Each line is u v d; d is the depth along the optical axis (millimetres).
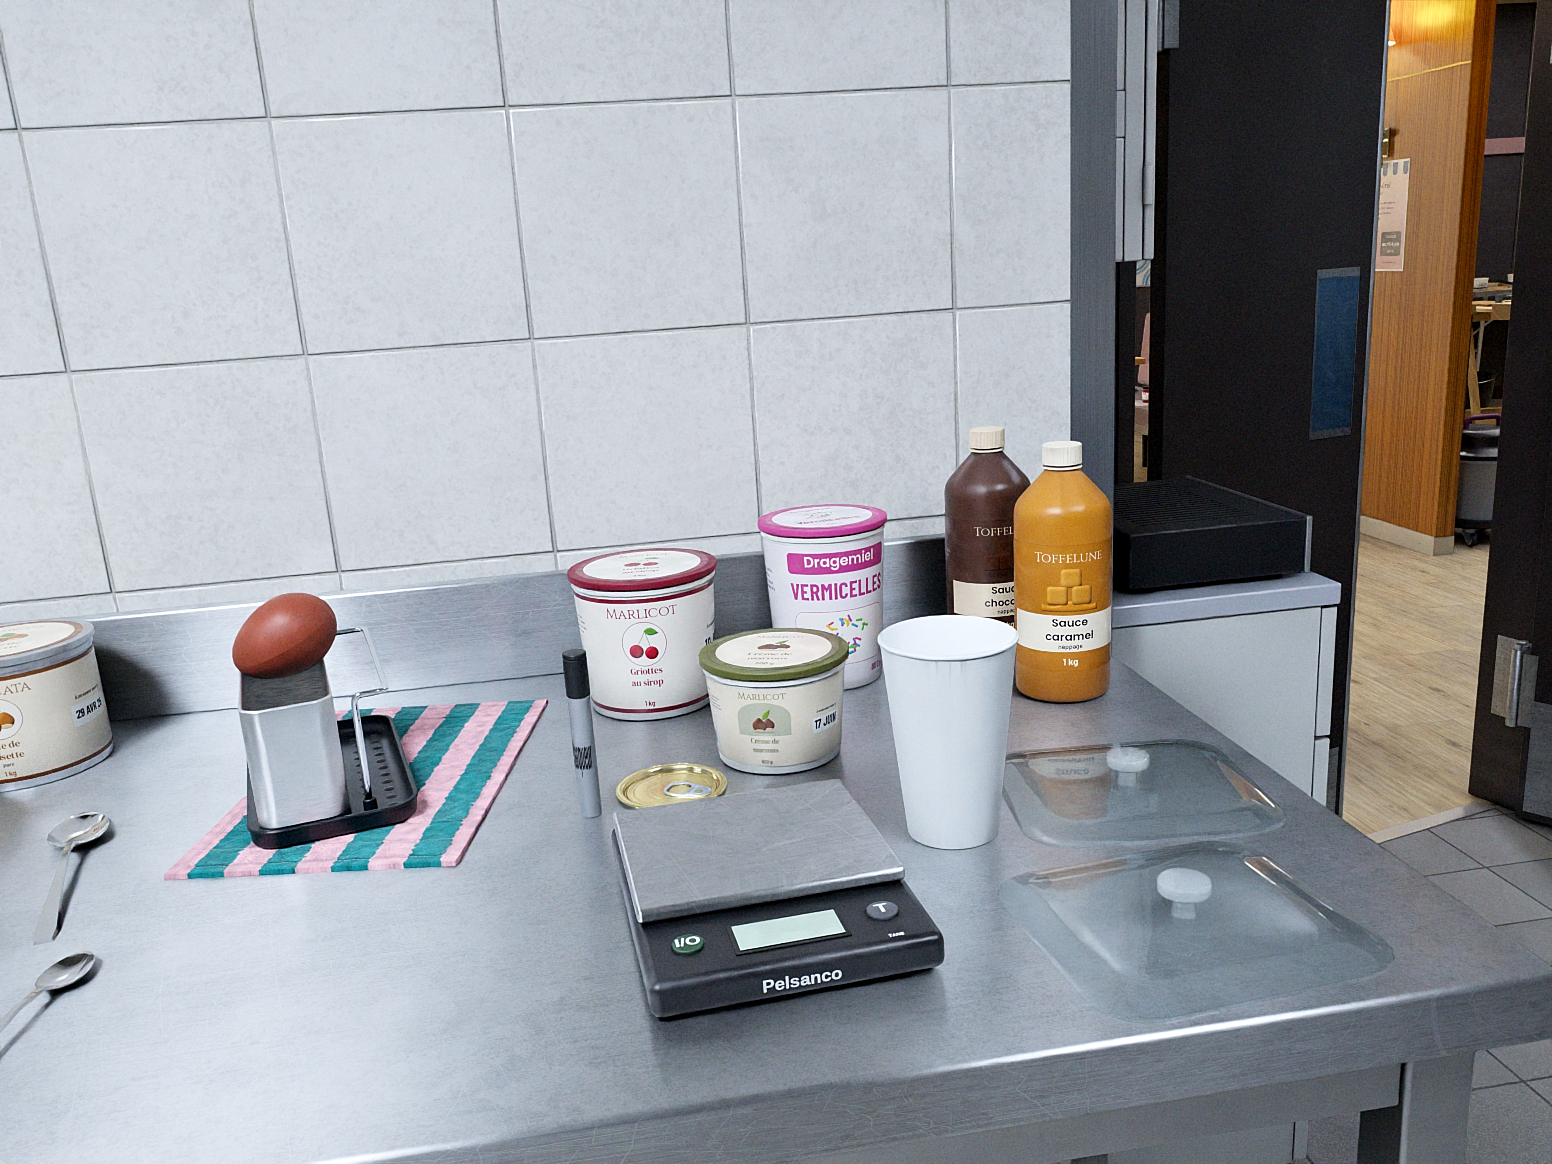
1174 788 879
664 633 1052
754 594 1225
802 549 1080
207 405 1130
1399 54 4778
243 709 897
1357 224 2200
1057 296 1225
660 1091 591
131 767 1044
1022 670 1067
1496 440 4888
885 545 1234
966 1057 602
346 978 705
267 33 1064
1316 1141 1801
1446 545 4867
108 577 1154
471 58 1093
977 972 671
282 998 689
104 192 1075
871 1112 594
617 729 1060
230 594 1174
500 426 1174
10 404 1105
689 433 1203
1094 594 1028
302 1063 630
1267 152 2092
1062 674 1042
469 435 1172
